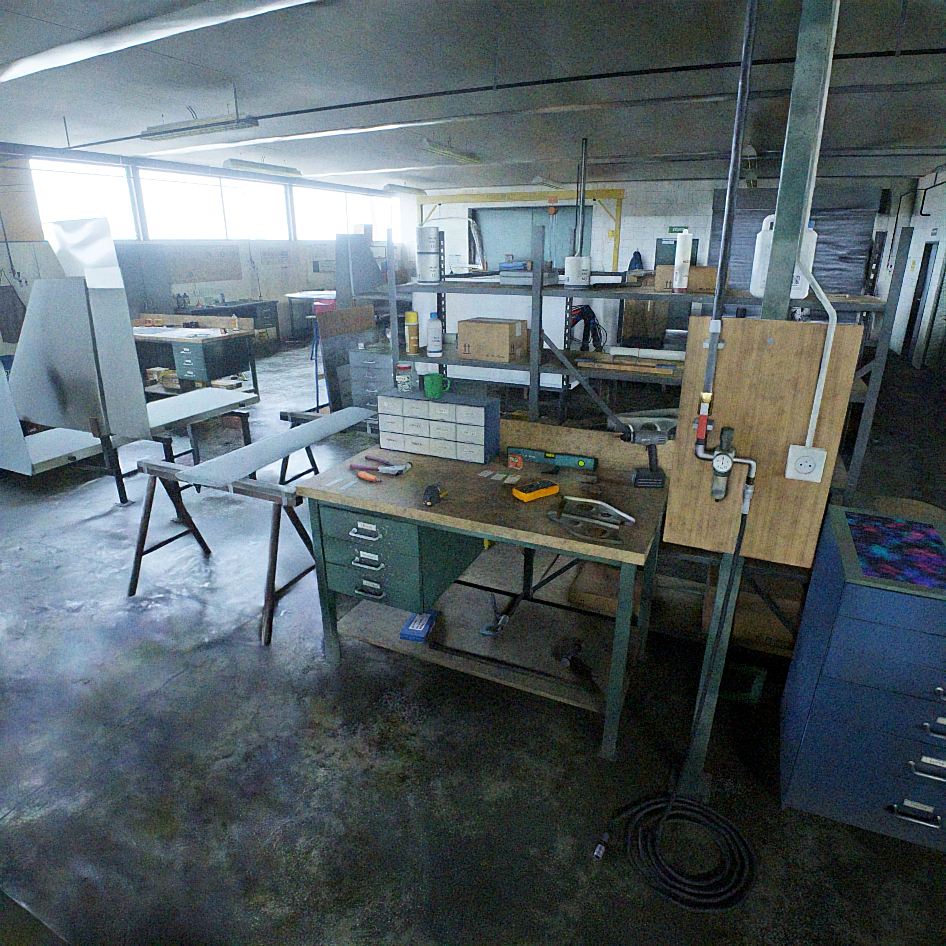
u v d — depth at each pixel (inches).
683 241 85.16
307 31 152.46
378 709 94.03
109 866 68.22
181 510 131.67
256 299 449.70
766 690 97.48
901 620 61.52
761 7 133.53
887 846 70.36
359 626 103.88
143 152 330.65
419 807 77.09
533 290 95.96
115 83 192.37
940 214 360.80
